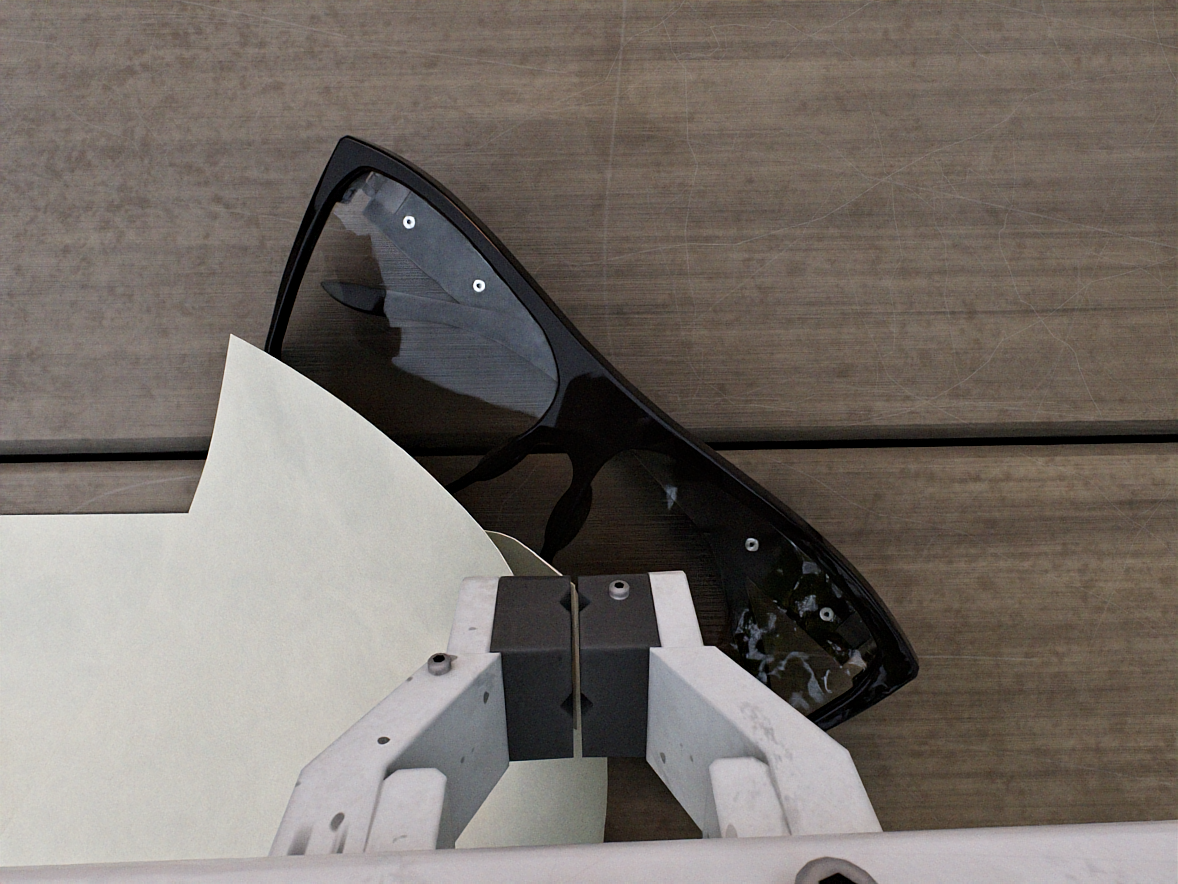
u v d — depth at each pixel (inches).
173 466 6.66
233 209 6.81
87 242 6.77
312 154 6.86
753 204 6.83
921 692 6.45
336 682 5.85
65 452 6.70
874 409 6.66
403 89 6.92
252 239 6.78
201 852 5.94
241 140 6.87
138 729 6.20
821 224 6.82
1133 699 6.46
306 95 6.91
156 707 6.23
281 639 6.07
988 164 6.88
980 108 6.93
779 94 6.93
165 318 6.71
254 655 6.13
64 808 6.06
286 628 6.06
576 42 6.97
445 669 3.21
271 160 6.85
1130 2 7.04
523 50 6.96
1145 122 6.93
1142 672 6.48
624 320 6.73
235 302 6.73
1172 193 6.86
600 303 6.74
